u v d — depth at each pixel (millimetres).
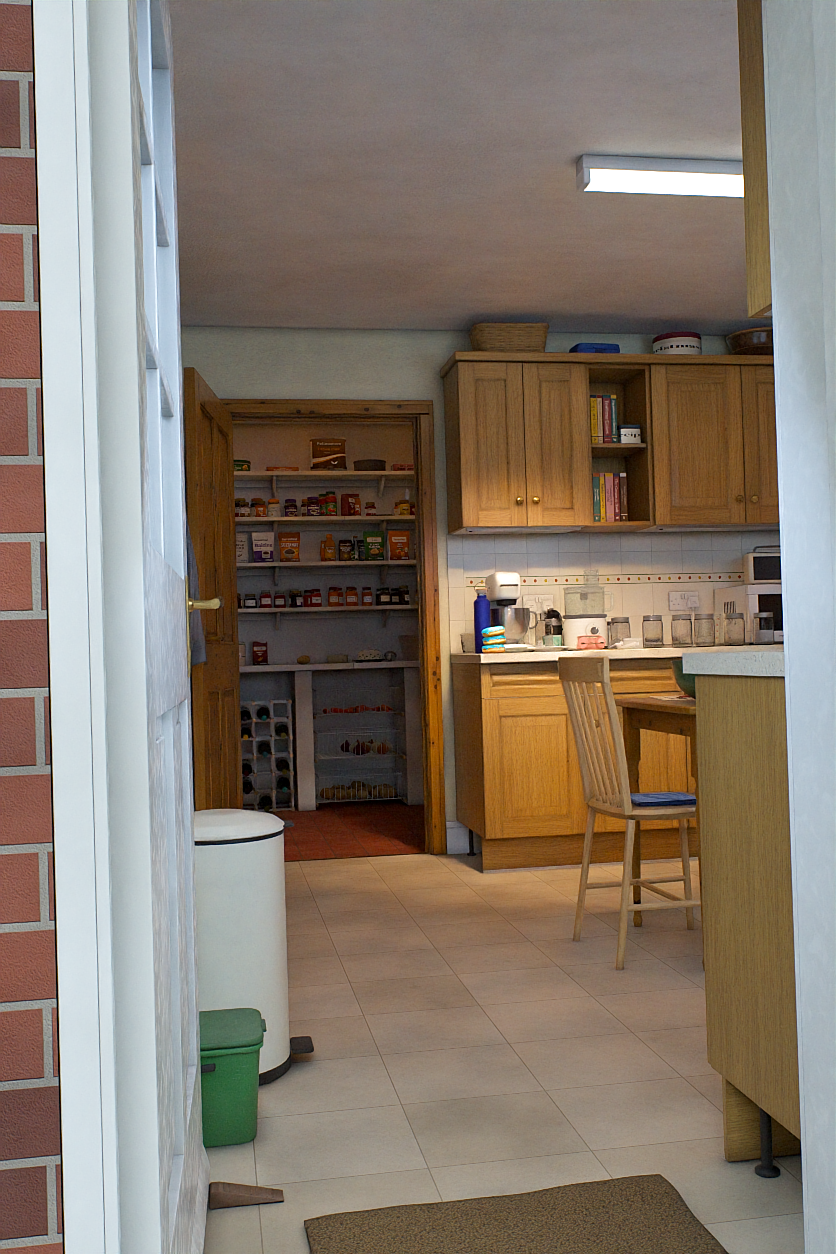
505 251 4353
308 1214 1948
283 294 4792
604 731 3451
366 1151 2187
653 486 5248
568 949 3603
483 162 3552
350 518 7286
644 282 4776
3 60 1141
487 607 4943
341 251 4300
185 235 4090
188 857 1964
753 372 5324
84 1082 1137
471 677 4986
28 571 1136
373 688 7080
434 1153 2170
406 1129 2282
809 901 1554
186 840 1964
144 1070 1223
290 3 2653
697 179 3570
